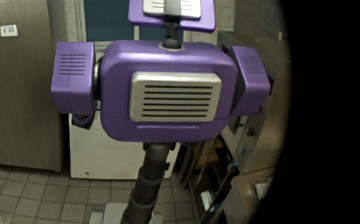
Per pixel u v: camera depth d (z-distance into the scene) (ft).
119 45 2.539
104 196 6.109
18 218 5.868
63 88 2.503
